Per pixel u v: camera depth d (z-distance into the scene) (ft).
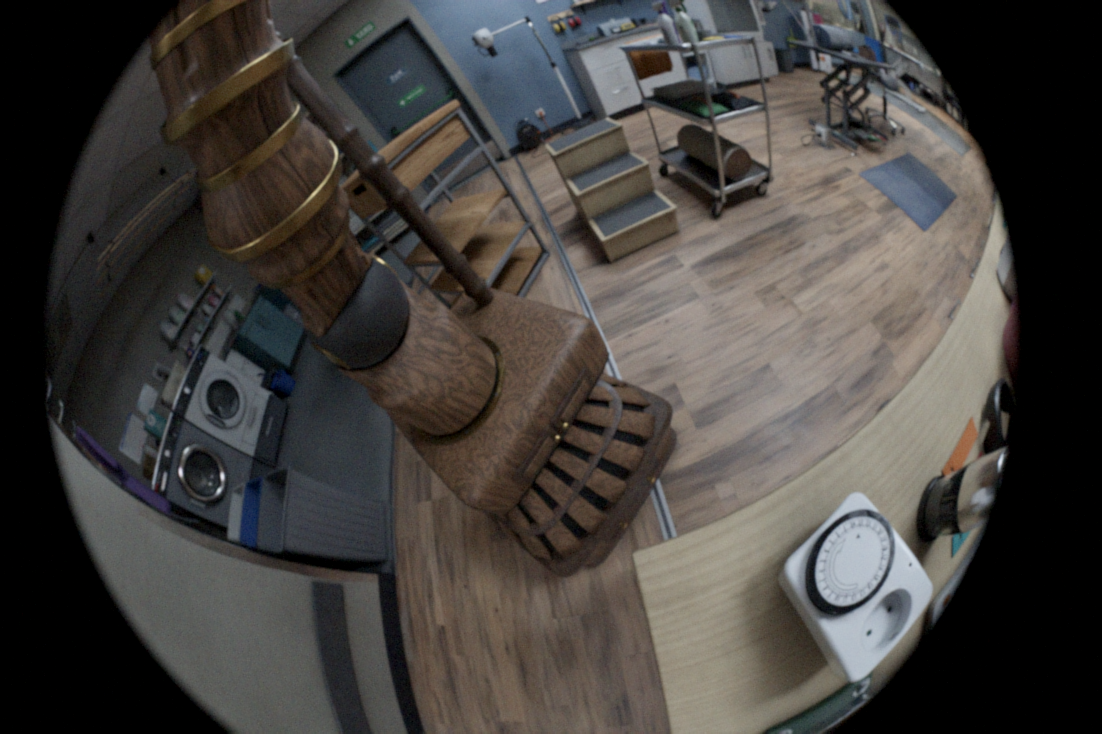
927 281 1.575
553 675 1.945
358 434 5.529
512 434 1.426
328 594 2.311
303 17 3.220
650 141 6.520
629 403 2.202
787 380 2.595
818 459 2.002
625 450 2.009
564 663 2.011
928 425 0.274
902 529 0.215
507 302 1.930
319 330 0.952
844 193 3.049
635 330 3.931
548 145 4.802
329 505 3.250
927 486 0.199
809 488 0.468
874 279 2.291
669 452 2.794
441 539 3.509
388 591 3.149
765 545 0.461
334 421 6.256
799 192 3.608
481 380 1.486
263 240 0.496
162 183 3.228
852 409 1.974
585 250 5.248
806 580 0.278
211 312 7.282
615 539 2.548
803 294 2.906
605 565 2.555
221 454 5.121
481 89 7.915
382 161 1.210
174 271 5.806
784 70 6.169
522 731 1.460
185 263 6.393
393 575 3.406
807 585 0.267
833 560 0.254
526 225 4.991
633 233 4.384
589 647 2.050
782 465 2.212
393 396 1.252
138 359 3.772
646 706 1.328
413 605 3.041
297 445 6.706
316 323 0.936
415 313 1.350
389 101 7.821
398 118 8.413
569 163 4.620
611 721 1.315
